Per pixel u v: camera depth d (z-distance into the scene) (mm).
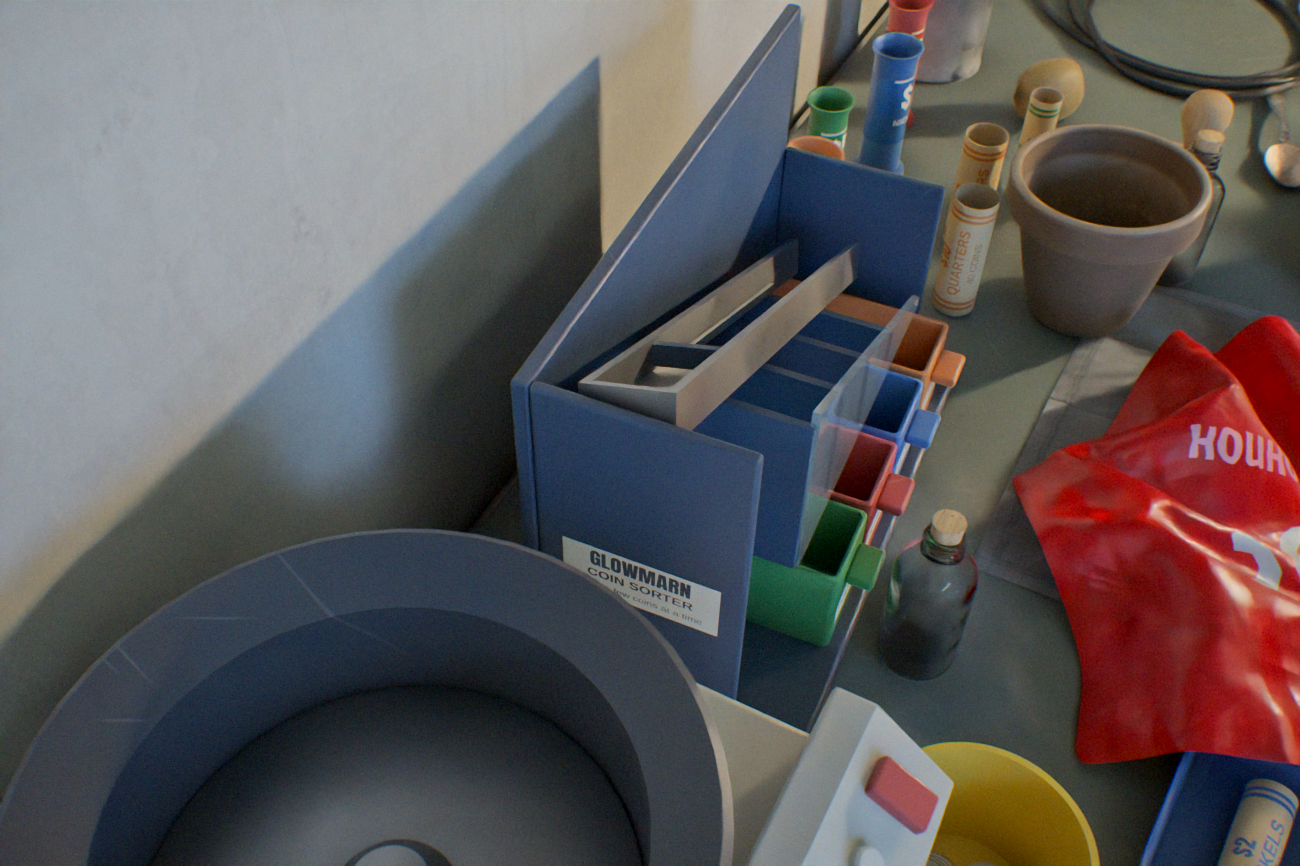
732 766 447
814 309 674
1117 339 839
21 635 451
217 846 413
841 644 668
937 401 788
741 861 424
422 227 590
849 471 714
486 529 726
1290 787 622
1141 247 757
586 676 406
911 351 776
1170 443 712
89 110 399
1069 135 830
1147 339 839
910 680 663
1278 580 685
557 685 426
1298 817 612
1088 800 620
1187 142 919
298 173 498
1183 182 807
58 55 382
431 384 648
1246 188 952
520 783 428
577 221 734
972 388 808
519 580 420
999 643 680
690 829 364
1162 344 792
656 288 609
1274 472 722
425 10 535
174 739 405
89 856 366
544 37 629
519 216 670
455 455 699
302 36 473
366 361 587
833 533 674
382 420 617
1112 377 815
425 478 677
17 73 371
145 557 496
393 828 417
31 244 396
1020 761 564
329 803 423
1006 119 1010
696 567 528
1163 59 1071
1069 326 830
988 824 591
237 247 481
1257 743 598
